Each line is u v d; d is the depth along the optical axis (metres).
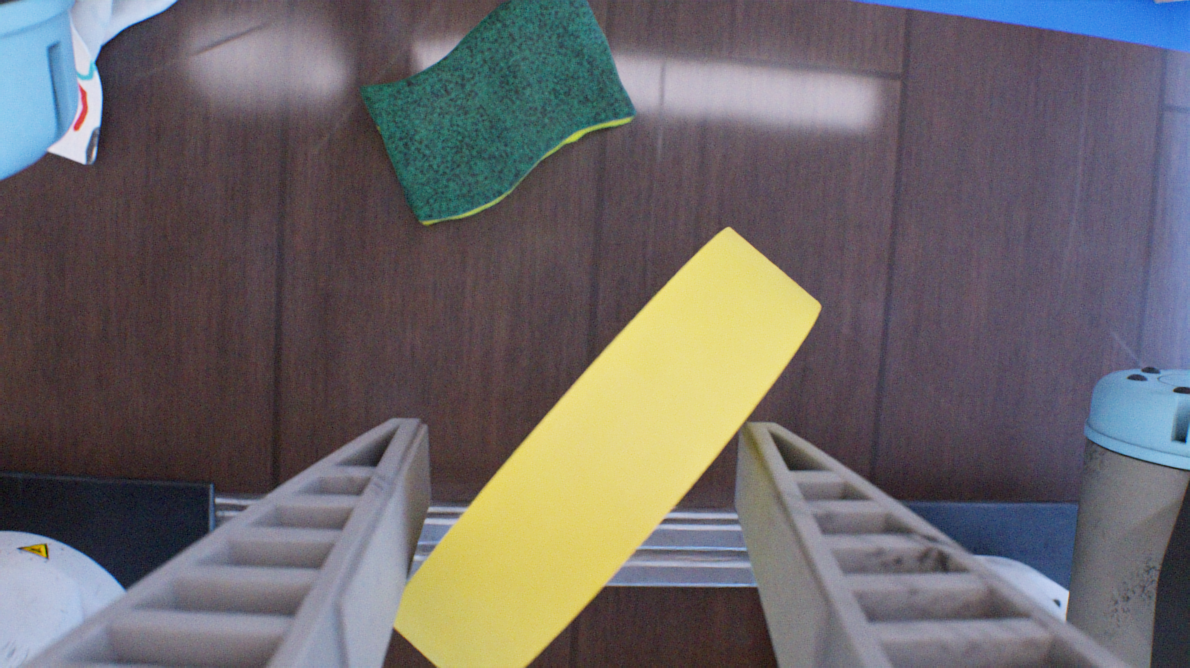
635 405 0.119
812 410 0.470
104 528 0.401
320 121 0.428
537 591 0.120
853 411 0.472
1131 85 0.471
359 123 0.430
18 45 0.110
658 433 0.119
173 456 0.437
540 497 0.118
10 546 0.380
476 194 0.414
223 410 0.437
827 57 0.452
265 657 0.086
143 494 0.401
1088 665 0.082
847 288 0.465
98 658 0.084
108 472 0.434
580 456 0.118
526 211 0.443
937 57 0.458
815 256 0.461
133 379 0.431
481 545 0.121
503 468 0.119
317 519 0.114
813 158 0.456
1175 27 0.470
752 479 0.132
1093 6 0.464
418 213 0.413
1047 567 0.455
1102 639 0.286
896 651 0.087
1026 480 0.488
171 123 0.420
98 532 0.401
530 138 0.414
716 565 0.441
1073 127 0.470
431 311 0.443
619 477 0.117
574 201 0.445
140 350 0.430
